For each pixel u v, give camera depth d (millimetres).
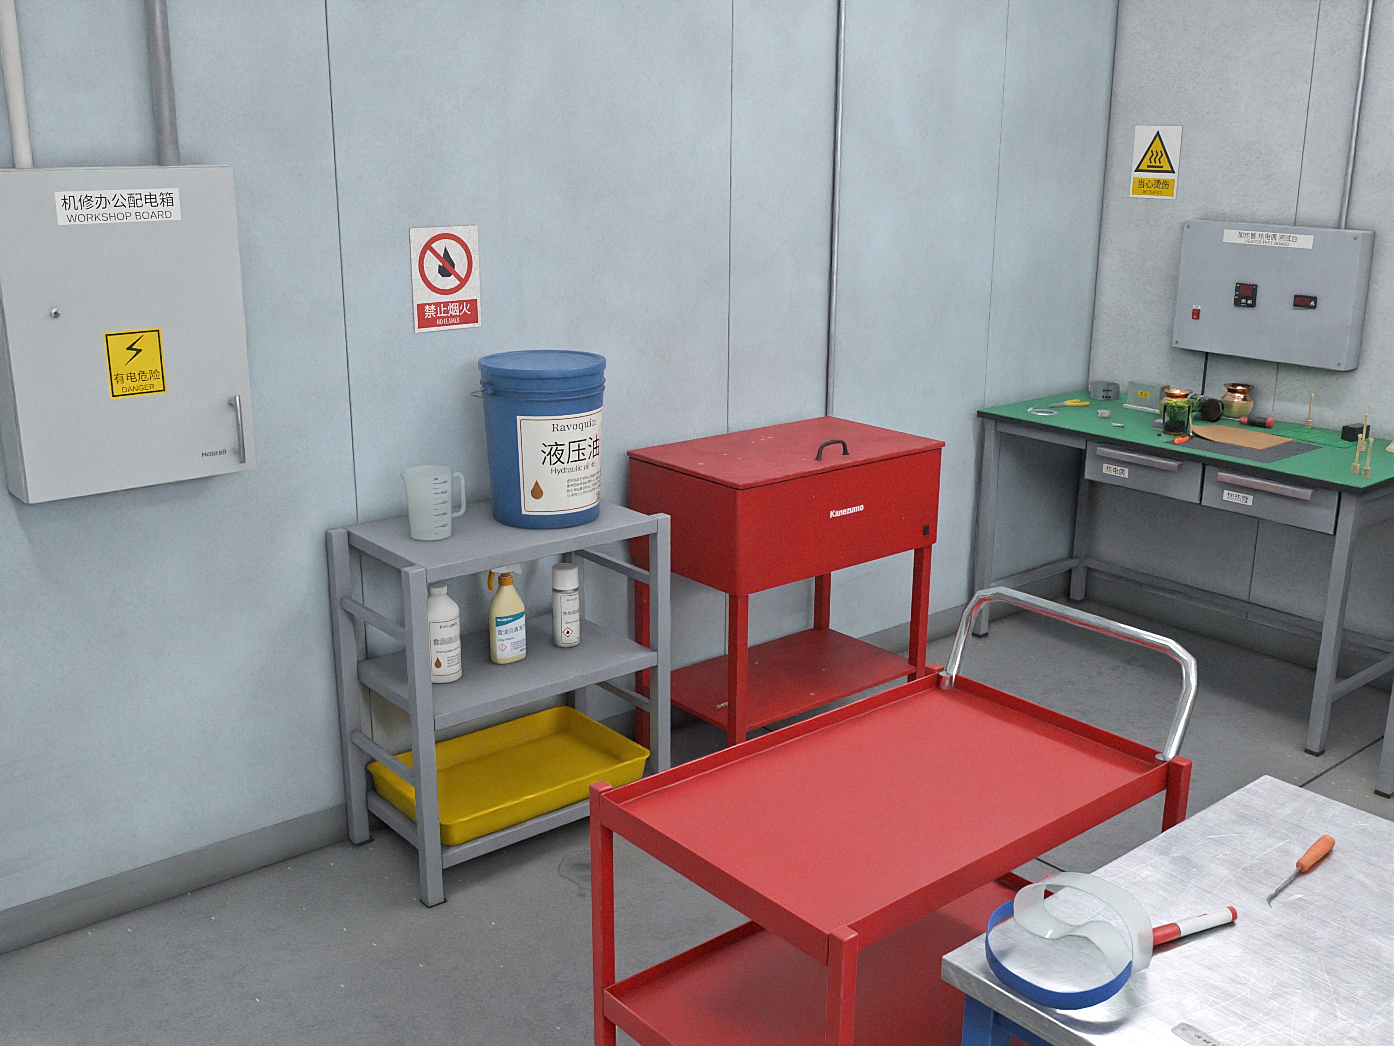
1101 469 4252
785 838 1838
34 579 2769
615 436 3649
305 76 2898
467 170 3194
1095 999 1400
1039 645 4696
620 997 2014
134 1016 2695
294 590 3149
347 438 3150
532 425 3087
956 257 4371
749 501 3335
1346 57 4069
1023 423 4426
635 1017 1935
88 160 2659
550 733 3694
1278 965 1489
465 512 3305
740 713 3498
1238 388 4420
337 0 2905
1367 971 1477
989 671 4468
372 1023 2686
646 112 3481
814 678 3844
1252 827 1788
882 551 3697
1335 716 4132
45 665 2821
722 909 3095
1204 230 4431
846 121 3933
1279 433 4229
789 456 3577
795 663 3951
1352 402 4246
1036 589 5065
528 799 3214
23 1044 2604
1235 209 4429
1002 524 4845
